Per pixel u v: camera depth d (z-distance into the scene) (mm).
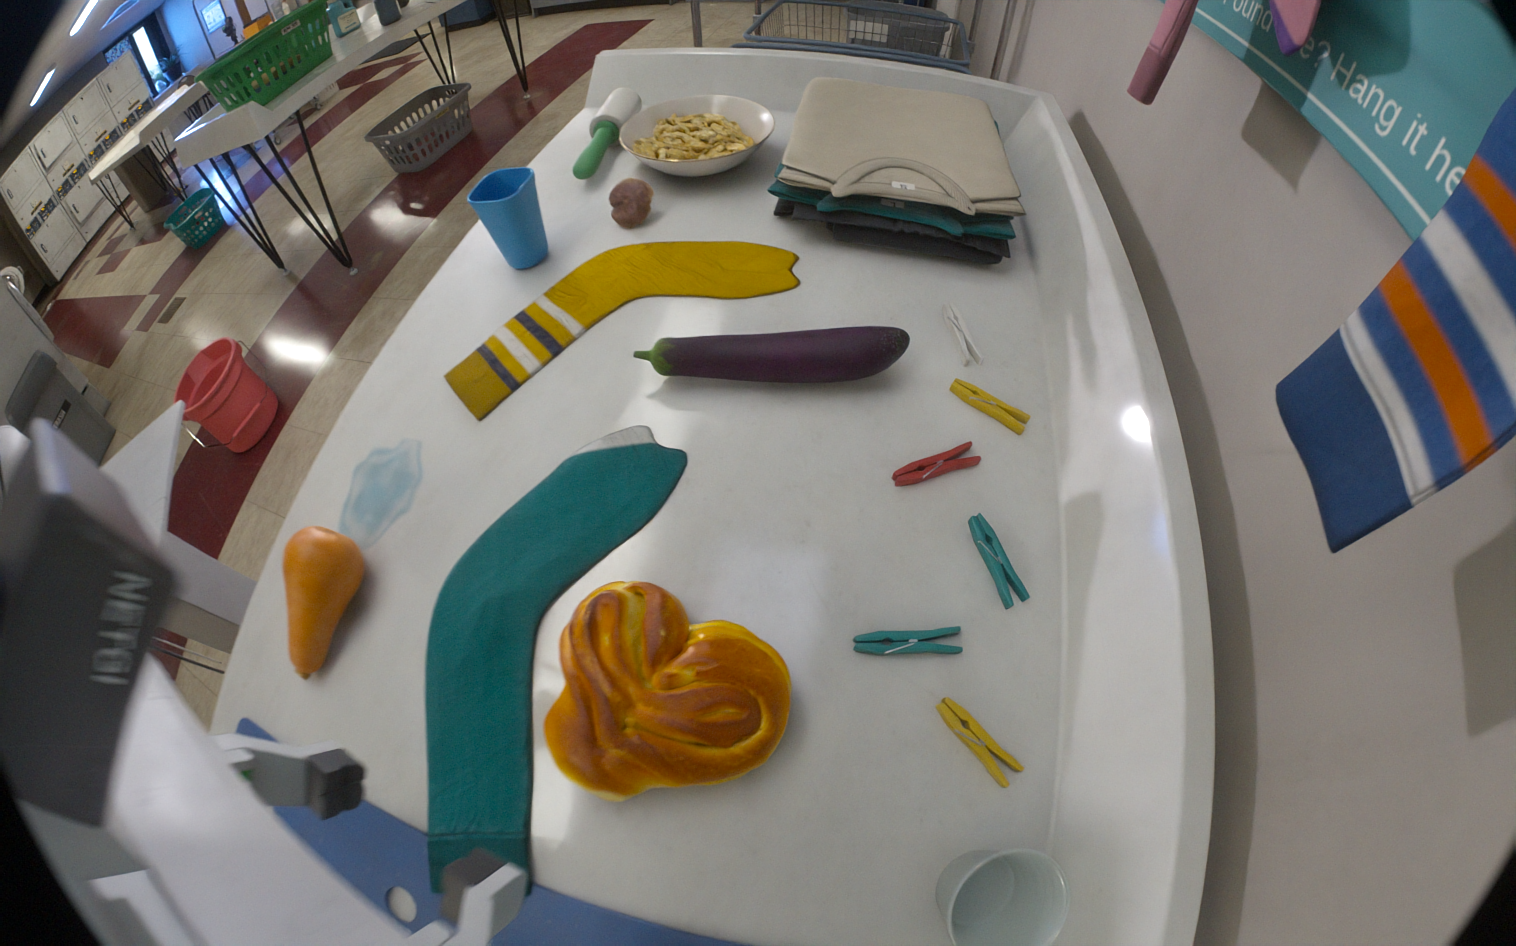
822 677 335
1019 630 348
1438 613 120
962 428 435
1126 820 235
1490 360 67
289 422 1430
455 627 339
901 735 314
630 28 3304
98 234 3093
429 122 2105
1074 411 421
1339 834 131
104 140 2660
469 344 487
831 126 570
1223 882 196
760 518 394
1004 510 396
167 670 942
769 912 255
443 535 382
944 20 1528
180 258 2161
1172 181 415
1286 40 173
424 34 4075
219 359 1298
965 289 523
